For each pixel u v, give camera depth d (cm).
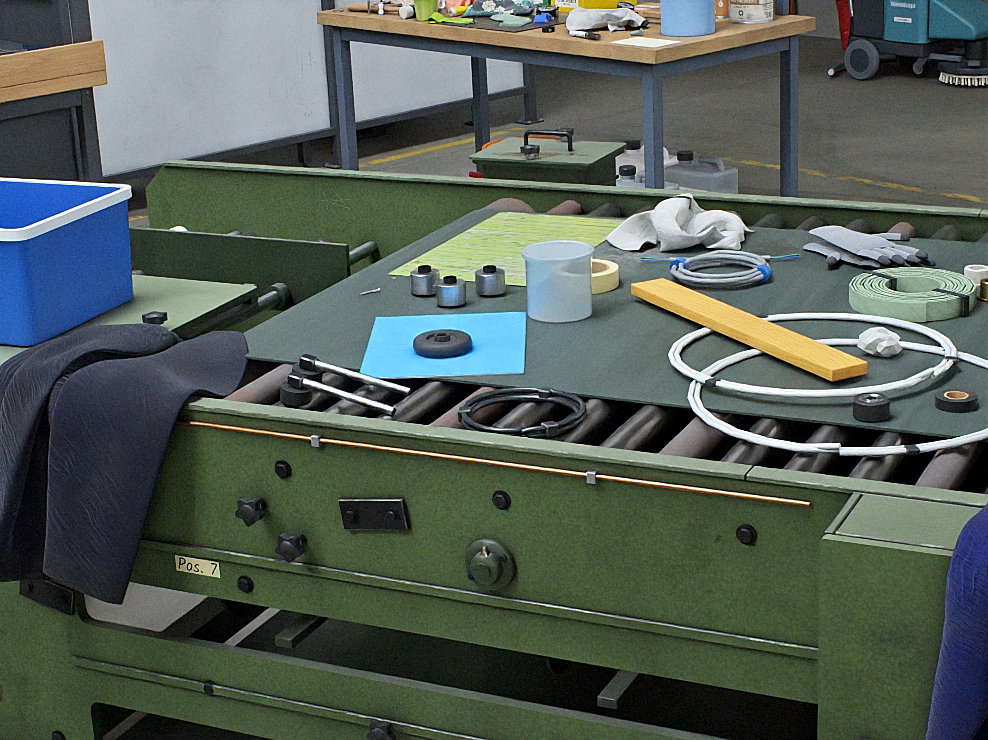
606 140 815.1
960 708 200.6
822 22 1057.3
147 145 724.7
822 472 234.5
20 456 263.9
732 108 871.1
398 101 806.7
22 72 488.7
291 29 760.3
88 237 300.9
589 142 393.5
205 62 735.2
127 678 280.2
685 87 928.0
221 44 738.6
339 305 305.7
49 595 280.7
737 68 973.4
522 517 240.7
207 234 369.7
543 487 238.0
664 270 316.7
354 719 262.6
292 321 298.4
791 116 558.9
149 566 271.3
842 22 1002.9
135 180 782.3
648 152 521.9
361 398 257.6
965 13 886.8
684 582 233.3
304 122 774.4
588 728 246.5
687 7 523.5
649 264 320.7
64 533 265.1
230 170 407.2
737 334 275.1
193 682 273.8
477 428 246.1
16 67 487.3
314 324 296.3
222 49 739.4
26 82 490.1
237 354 282.6
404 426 246.0
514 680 310.8
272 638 329.6
